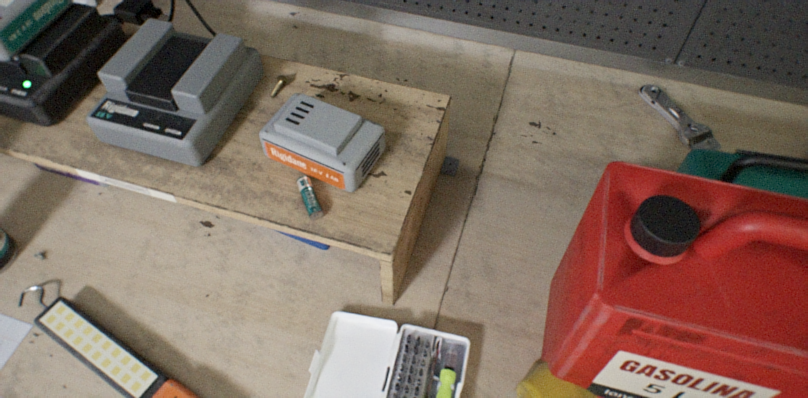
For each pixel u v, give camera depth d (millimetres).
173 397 535
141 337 602
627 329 407
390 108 649
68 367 583
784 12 711
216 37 613
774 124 789
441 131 650
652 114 801
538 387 511
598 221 447
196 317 616
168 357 589
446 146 765
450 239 676
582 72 855
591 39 826
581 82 841
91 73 659
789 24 721
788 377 398
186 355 590
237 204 567
